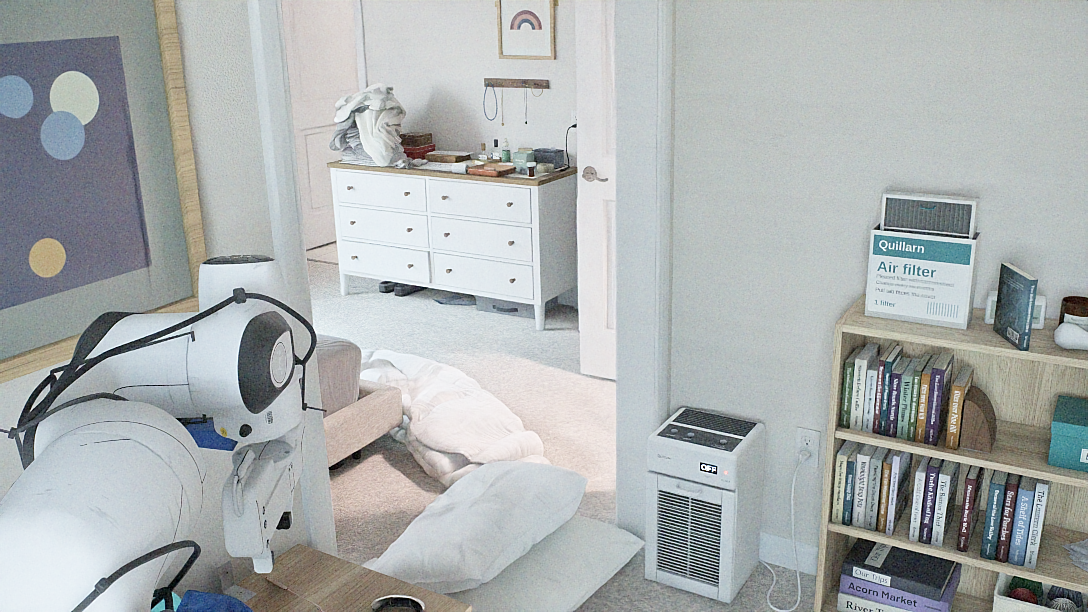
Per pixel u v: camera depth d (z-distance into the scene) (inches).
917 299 90.78
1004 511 89.19
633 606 107.98
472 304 213.15
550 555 107.72
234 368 33.15
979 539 94.46
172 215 51.52
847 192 99.18
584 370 171.85
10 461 46.05
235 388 33.30
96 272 48.06
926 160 94.34
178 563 55.76
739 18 99.97
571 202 199.57
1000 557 90.51
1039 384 93.51
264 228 57.96
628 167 105.98
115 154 48.06
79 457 23.37
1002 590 99.57
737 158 104.26
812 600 108.07
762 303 107.37
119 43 47.37
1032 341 85.93
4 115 42.96
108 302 48.90
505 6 199.34
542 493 106.44
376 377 152.04
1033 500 87.80
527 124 204.83
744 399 111.76
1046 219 90.22
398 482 136.78
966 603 101.57
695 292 111.25
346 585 58.50
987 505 89.89
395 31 215.81
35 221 44.93
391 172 203.93
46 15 43.98
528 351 185.02
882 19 92.86
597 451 144.47
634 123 104.17
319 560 61.16
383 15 216.30
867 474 95.44
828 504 97.37
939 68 91.44
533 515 103.98
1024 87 88.13
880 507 95.61
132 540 22.49
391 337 194.38
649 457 107.16
